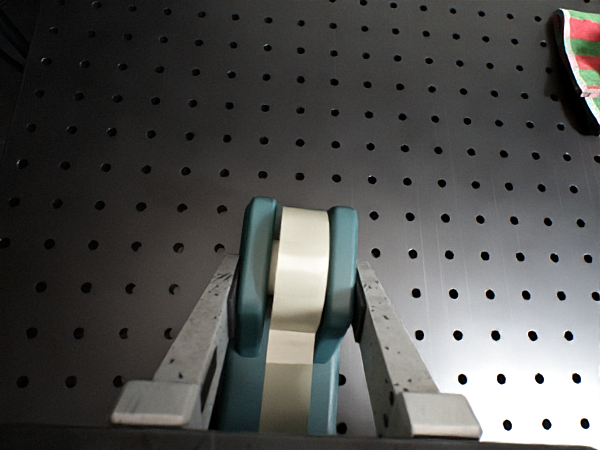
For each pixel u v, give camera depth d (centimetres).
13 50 125.0
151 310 20.9
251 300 14.0
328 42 27.2
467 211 24.6
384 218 23.9
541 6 30.4
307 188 23.9
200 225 22.5
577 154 26.8
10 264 20.8
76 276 21.0
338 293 14.4
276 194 23.6
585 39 28.7
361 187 24.3
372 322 12.5
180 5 26.8
